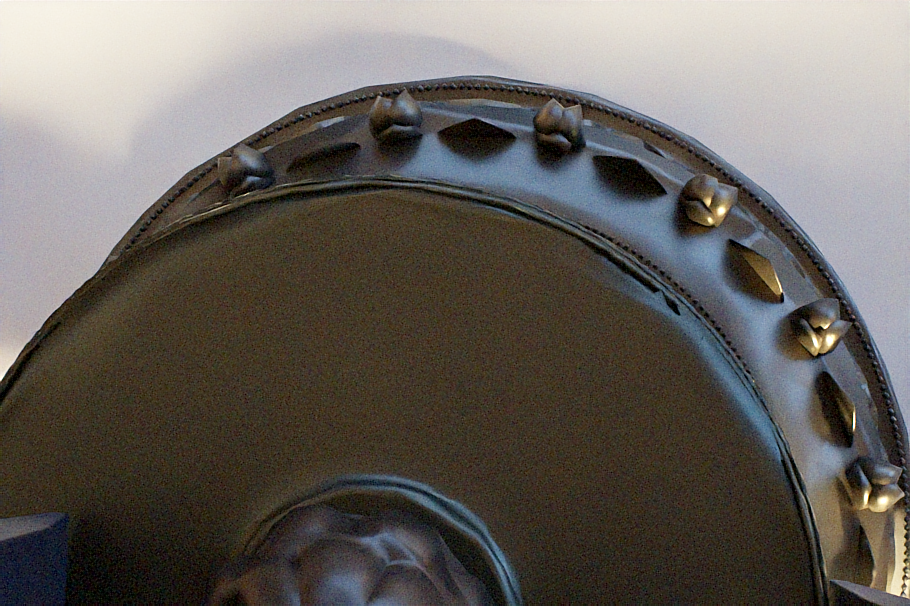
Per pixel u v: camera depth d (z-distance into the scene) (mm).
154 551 247
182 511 247
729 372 242
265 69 339
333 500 243
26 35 342
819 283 326
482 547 241
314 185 245
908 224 330
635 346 243
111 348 248
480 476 244
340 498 243
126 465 248
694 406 242
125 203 341
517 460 243
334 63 338
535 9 335
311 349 245
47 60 342
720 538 242
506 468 243
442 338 244
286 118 333
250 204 246
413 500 242
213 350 247
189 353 247
